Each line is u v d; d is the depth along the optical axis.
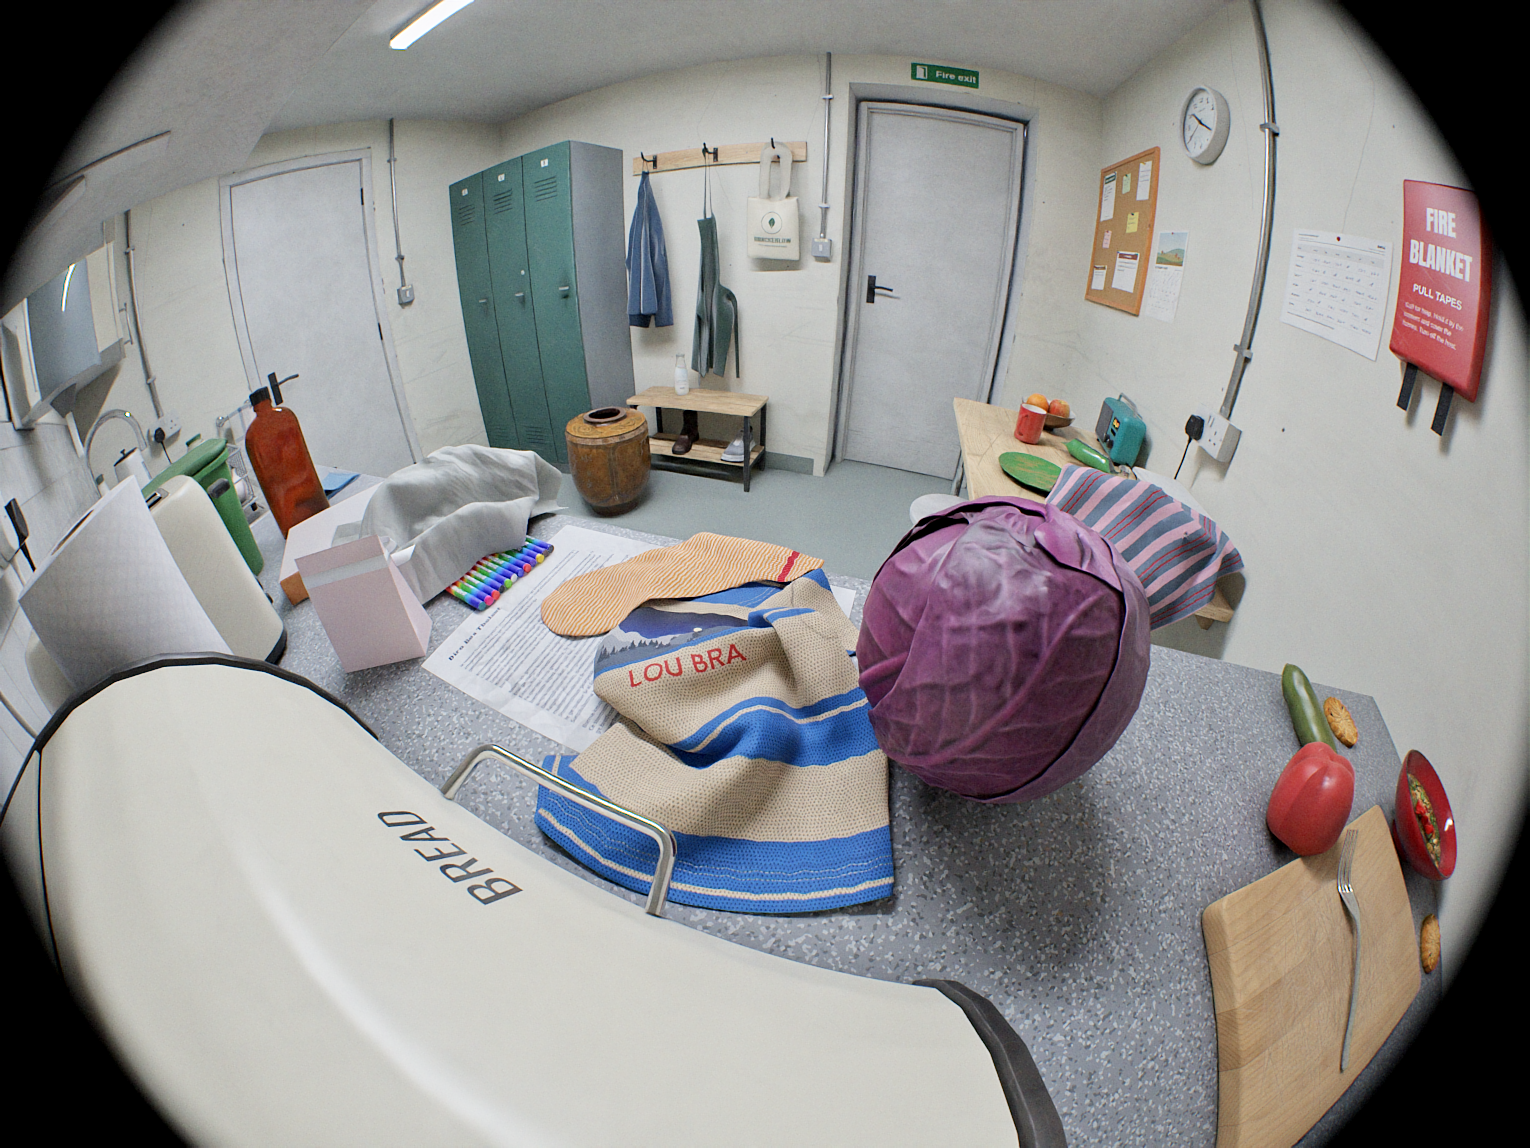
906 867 0.207
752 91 1.401
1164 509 0.623
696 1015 0.082
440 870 0.101
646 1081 0.055
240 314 0.872
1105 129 0.980
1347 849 0.100
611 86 1.474
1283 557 0.463
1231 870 0.155
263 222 0.779
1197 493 0.769
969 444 1.090
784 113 1.445
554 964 0.086
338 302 1.338
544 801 0.220
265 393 0.347
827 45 1.117
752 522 2.148
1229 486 0.643
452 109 1.237
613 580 0.382
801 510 2.241
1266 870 0.141
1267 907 0.110
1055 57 0.757
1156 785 0.222
